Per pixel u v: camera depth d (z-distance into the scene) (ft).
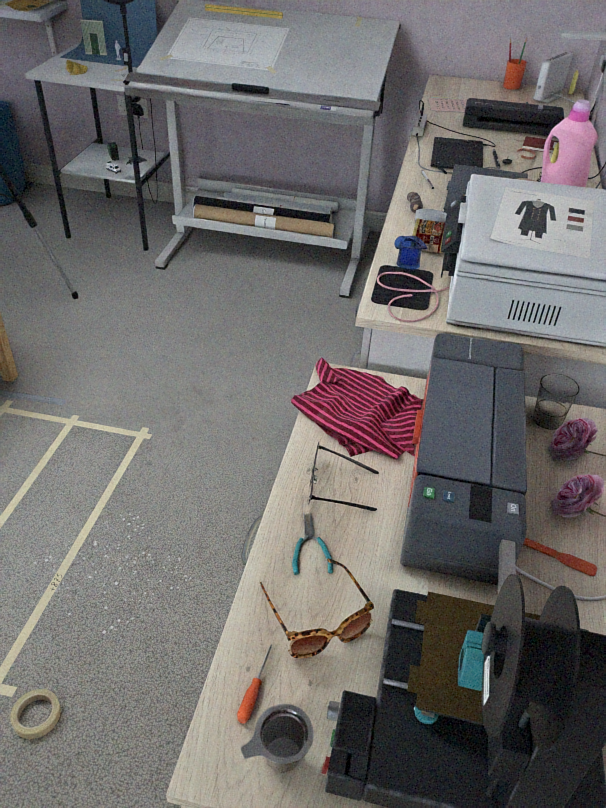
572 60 9.645
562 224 5.454
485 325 5.365
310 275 10.593
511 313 5.246
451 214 5.796
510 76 9.578
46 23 10.763
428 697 3.287
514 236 5.281
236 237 11.373
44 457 7.577
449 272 5.622
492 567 4.013
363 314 5.489
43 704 5.601
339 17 9.690
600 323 5.145
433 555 4.059
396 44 9.971
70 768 5.258
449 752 3.241
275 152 11.302
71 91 11.416
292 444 4.947
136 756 5.334
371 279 5.882
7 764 5.267
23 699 5.546
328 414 5.067
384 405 5.163
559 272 4.970
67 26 10.802
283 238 10.253
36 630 6.070
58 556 6.640
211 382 8.628
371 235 11.606
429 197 7.093
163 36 9.494
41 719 5.515
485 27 9.618
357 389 5.410
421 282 5.850
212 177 11.801
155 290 10.112
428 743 3.267
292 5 9.951
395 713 3.363
